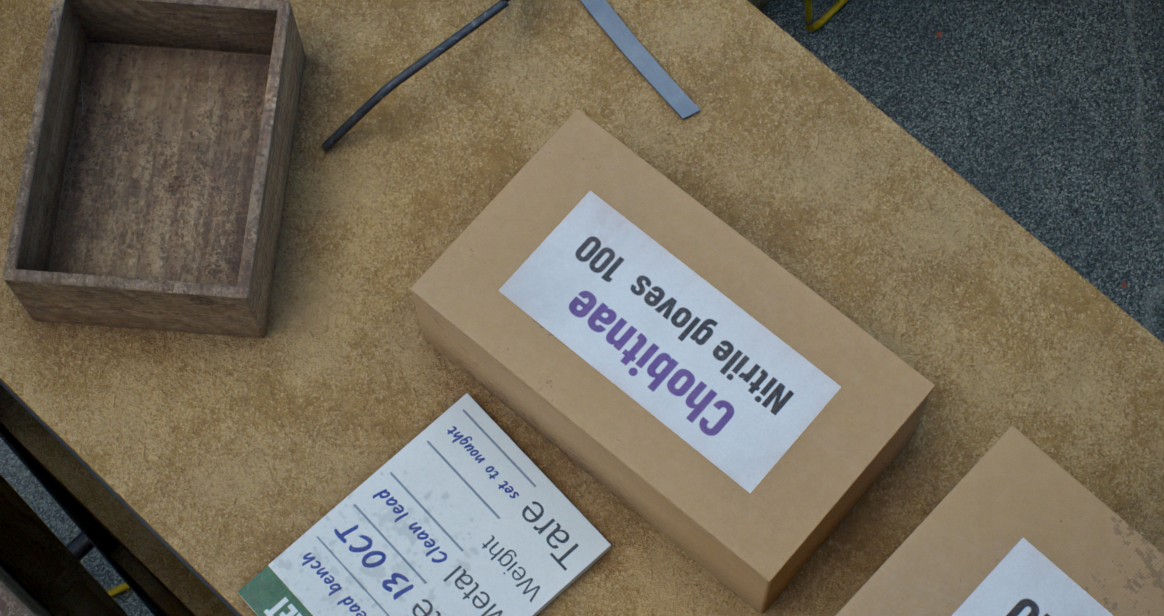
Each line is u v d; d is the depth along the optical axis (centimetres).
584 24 125.5
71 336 120.2
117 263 120.8
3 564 182.2
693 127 123.4
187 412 118.7
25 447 166.5
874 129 123.2
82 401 119.0
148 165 122.6
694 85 124.2
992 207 121.6
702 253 113.5
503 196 114.7
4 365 119.8
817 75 124.3
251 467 117.7
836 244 121.1
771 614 114.7
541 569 114.8
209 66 124.5
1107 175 284.3
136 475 117.7
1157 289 279.3
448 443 117.1
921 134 286.6
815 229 121.4
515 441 117.9
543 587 114.5
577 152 115.4
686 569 115.5
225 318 117.5
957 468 116.9
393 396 118.8
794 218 121.6
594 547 115.2
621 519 116.4
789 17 292.2
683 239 113.8
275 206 119.9
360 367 119.3
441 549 115.3
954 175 122.2
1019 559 102.0
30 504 273.3
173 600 209.5
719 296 112.8
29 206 116.6
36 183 117.5
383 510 116.0
